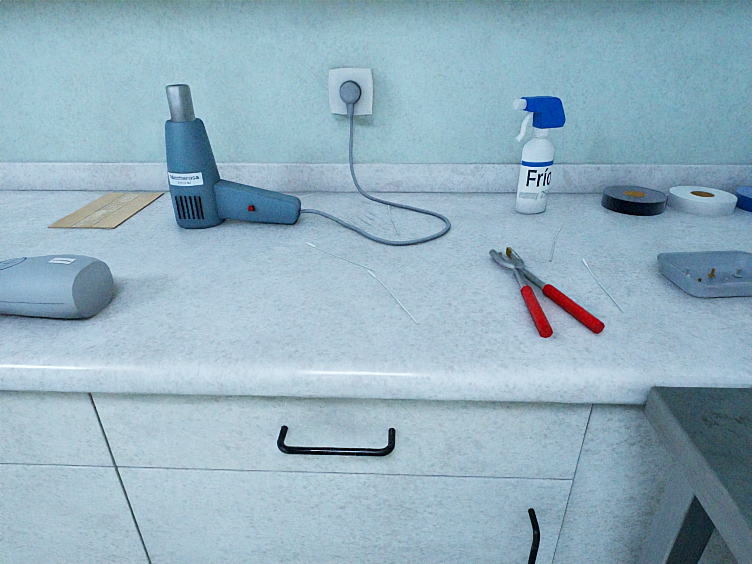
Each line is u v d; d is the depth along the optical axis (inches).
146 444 23.71
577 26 34.83
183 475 24.62
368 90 35.83
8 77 38.01
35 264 22.18
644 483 23.78
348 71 35.29
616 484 23.89
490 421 22.14
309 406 22.17
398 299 24.06
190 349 20.60
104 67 37.39
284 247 30.21
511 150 39.03
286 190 40.42
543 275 26.54
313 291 25.10
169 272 27.19
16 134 40.04
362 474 24.13
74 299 21.67
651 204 34.42
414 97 37.48
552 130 38.19
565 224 33.42
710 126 37.58
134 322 22.54
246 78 37.34
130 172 40.25
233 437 23.26
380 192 40.28
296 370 19.61
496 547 26.23
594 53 35.59
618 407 21.67
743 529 13.38
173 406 22.50
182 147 30.75
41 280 21.44
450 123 38.26
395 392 19.58
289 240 31.21
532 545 23.91
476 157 39.39
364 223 33.86
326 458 23.65
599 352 20.21
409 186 39.84
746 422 16.58
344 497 24.89
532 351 20.30
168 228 33.26
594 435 22.49
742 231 32.05
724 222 33.55
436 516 25.27
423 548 26.52
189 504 25.63
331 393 19.74
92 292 22.82
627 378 19.08
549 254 29.00
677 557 19.41
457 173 39.19
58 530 27.08
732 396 17.75
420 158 39.61
